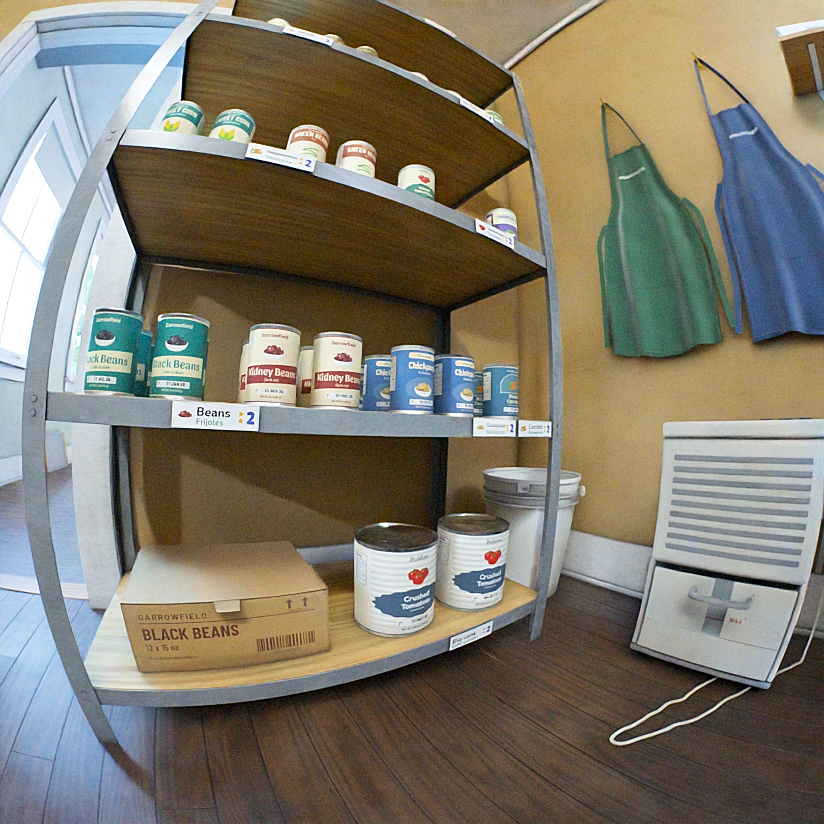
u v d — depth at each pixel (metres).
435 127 0.698
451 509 1.117
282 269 0.800
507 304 1.293
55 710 0.209
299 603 0.452
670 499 0.526
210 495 0.742
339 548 0.893
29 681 0.225
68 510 1.109
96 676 0.254
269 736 0.348
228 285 0.774
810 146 0.287
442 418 0.531
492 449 1.221
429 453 1.077
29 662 0.264
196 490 0.725
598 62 0.819
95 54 0.605
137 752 0.224
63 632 0.227
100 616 0.514
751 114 0.401
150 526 0.656
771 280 0.489
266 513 0.813
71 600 0.519
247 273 0.772
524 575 0.849
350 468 0.939
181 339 0.374
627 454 0.899
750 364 0.582
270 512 0.819
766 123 0.374
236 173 0.423
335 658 0.450
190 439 0.724
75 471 0.549
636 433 0.878
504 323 1.278
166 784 0.193
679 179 0.691
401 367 0.557
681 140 0.647
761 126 0.391
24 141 0.701
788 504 0.320
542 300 1.210
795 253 0.418
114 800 0.125
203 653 0.362
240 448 0.788
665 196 0.737
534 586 0.844
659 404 0.818
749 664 0.295
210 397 0.753
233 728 0.345
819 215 0.323
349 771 0.303
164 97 1.270
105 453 0.595
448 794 0.264
